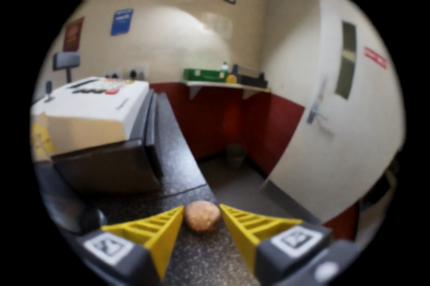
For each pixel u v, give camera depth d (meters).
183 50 0.612
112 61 0.381
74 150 0.050
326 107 0.448
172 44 0.549
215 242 0.091
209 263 0.064
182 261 0.061
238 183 1.162
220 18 0.556
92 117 0.059
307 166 0.624
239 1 0.481
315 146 0.559
